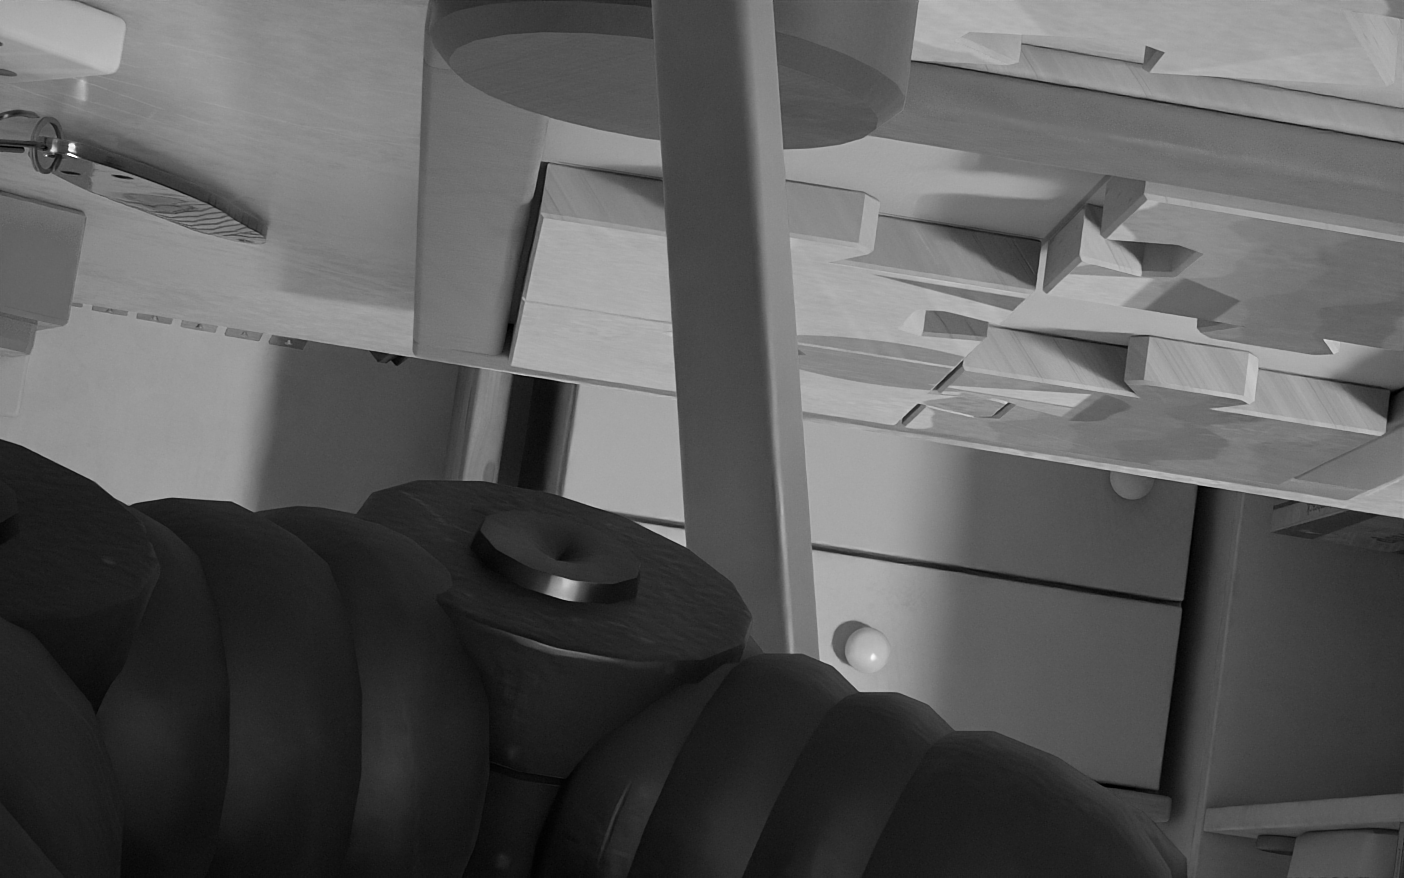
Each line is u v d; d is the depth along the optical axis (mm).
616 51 287
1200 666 2469
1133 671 2460
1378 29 368
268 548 85
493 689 87
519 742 87
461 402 2681
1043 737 2446
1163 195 430
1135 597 2484
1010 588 2455
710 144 247
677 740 87
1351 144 415
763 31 251
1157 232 448
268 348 2823
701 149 247
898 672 2437
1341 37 362
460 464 2553
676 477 2432
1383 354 546
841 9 285
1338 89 413
